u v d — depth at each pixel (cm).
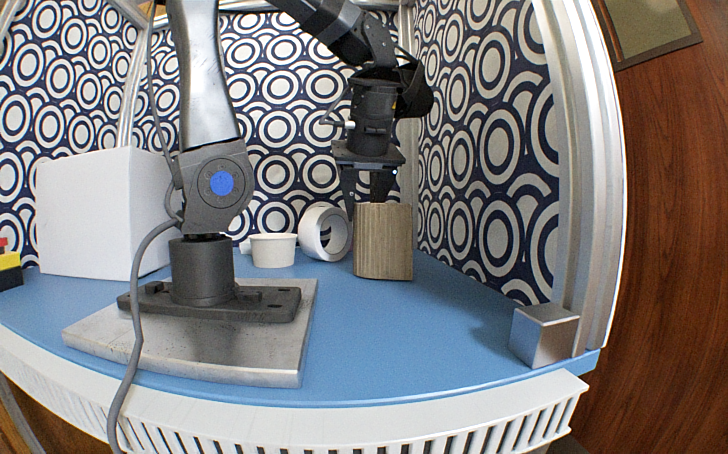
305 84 68.3
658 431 26.0
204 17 18.1
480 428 11.8
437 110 54.7
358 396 14.6
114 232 31.2
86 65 38.4
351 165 38.5
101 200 30.2
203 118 20.1
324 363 18.2
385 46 31.9
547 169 24.3
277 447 10.6
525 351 16.7
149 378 13.1
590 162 15.0
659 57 28.9
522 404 12.8
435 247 58.4
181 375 14.0
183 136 19.5
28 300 16.6
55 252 28.1
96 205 30.0
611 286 15.7
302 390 14.9
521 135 28.2
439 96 52.9
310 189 71.2
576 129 16.7
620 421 38.8
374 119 34.8
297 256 59.5
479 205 39.4
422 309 29.0
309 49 67.3
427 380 16.1
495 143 34.0
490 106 34.3
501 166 33.0
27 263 27.8
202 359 14.6
